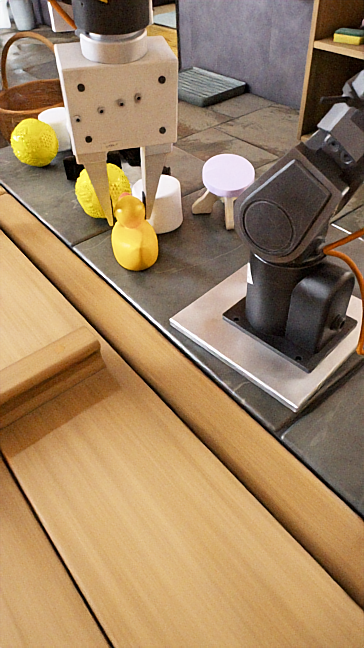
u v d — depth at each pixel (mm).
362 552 287
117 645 245
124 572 271
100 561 276
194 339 418
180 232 551
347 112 258
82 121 378
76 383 374
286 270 351
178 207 540
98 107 373
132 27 333
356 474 324
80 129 383
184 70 2557
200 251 522
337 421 356
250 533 285
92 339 364
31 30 3629
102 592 264
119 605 259
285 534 284
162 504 300
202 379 391
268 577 266
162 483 311
